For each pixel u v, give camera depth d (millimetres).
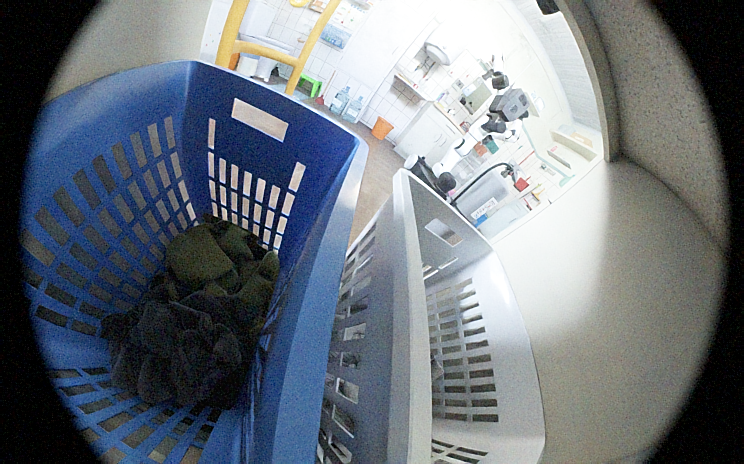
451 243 1363
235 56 822
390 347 101
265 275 320
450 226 300
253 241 344
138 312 86
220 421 93
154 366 66
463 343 288
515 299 247
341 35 1221
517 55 1055
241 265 307
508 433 109
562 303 180
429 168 1791
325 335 54
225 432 78
